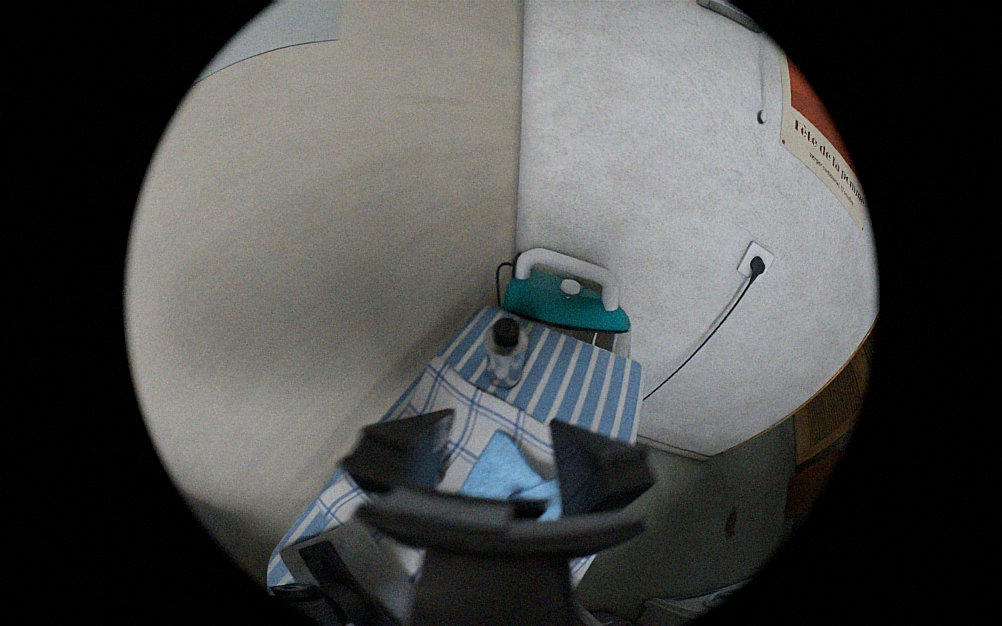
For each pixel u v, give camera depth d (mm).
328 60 75
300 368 184
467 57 197
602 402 310
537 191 493
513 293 453
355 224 204
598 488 64
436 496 52
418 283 336
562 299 427
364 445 66
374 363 300
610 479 61
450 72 196
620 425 278
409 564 121
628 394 317
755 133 137
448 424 135
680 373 560
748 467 540
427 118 216
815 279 148
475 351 389
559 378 348
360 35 77
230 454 75
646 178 345
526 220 560
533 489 207
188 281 50
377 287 266
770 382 337
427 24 116
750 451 618
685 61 137
